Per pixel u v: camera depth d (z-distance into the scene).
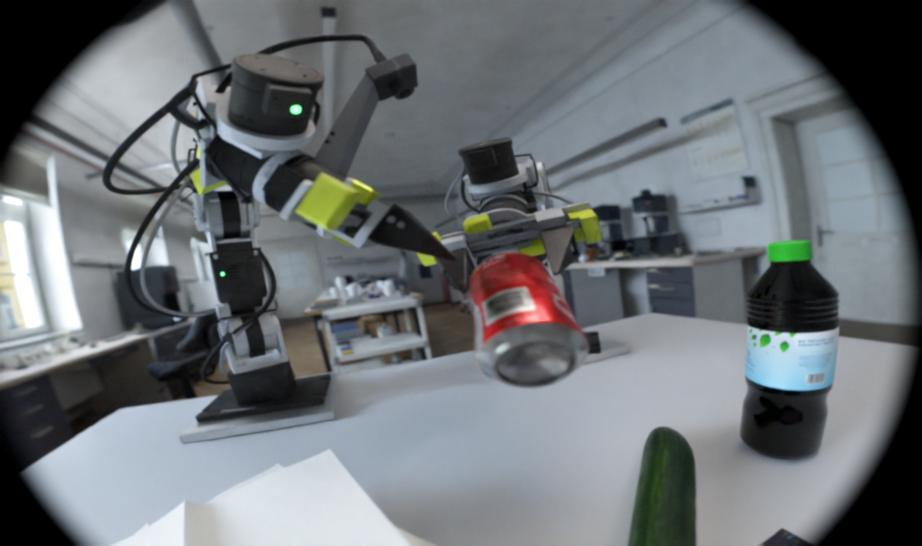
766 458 0.216
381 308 2.044
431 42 2.401
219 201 0.388
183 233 5.095
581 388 0.428
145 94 2.296
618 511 0.202
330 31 1.551
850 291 1.936
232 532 0.166
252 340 0.437
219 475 0.298
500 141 0.319
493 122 4.339
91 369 2.360
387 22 2.073
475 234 0.327
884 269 1.694
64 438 1.397
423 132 4.447
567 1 1.952
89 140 2.663
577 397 0.403
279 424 0.404
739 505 0.178
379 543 0.151
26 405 1.221
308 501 0.188
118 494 0.257
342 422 0.413
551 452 0.292
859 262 1.844
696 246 2.819
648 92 2.769
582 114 3.659
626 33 2.356
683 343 0.541
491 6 1.994
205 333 2.163
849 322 1.967
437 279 8.273
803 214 2.070
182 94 0.183
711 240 2.664
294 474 0.215
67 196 2.421
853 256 1.880
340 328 4.142
